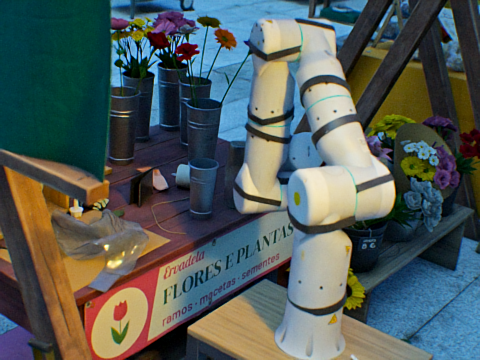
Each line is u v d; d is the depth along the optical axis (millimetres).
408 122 3331
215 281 2415
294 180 1610
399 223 2932
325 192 1564
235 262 2476
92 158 1422
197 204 2337
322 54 1739
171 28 2650
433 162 2995
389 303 3363
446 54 4207
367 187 1595
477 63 3475
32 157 1478
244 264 2523
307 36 1762
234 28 7942
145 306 2175
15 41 1402
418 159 3041
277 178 1926
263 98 1813
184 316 2341
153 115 5352
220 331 1788
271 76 1788
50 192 2350
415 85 4070
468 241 3958
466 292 3496
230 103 5713
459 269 3685
